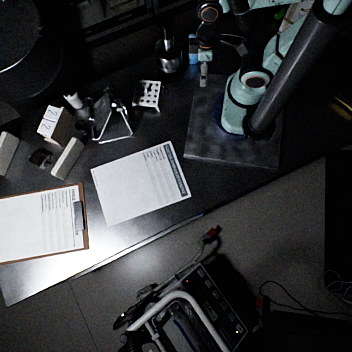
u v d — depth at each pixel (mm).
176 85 1004
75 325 1650
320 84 972
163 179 929
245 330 1287
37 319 1670
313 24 371
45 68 1370
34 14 1292
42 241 903
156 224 899
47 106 1016
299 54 426
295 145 929
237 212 1741
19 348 1641
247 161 911
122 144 966
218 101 915
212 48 591
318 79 977
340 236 1662
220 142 930
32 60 1277
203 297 1282
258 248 1686
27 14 1294
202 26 530
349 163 1755
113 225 906
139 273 1694
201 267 1361
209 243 1709
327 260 1643
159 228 895
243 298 1629
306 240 1680
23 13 1297
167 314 1133
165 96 997
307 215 1712
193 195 912
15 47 1258
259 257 1674
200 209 901
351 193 1714
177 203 910
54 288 1704
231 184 913
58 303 1684
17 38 1268
